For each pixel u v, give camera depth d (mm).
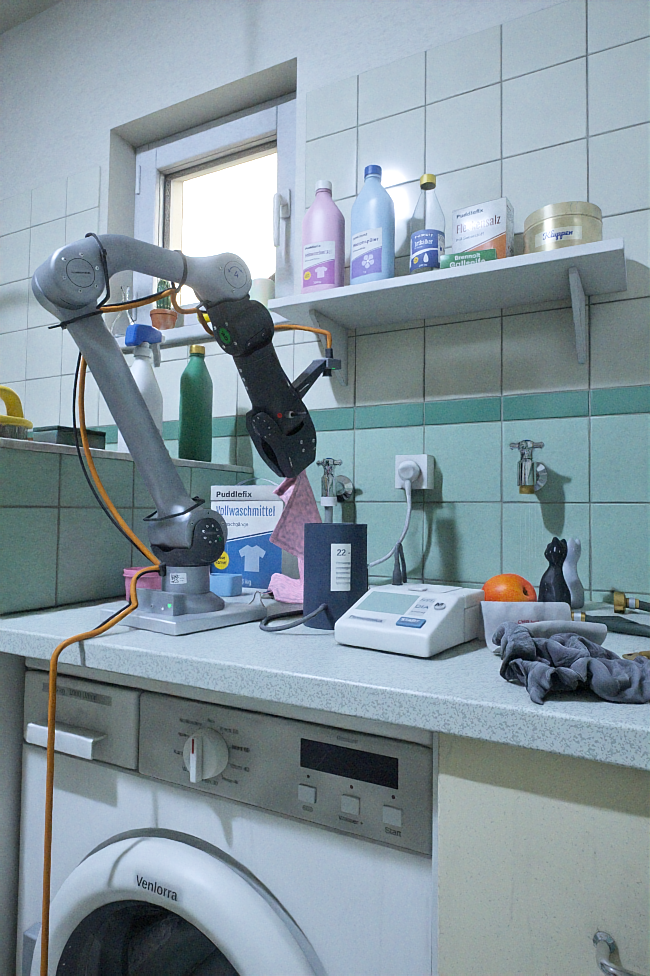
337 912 620
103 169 1692
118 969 820
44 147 1814
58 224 1758
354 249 1163
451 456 1192
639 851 453
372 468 1269
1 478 860
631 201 1063
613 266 957
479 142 1193
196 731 708
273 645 687
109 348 754
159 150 1697
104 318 1665
